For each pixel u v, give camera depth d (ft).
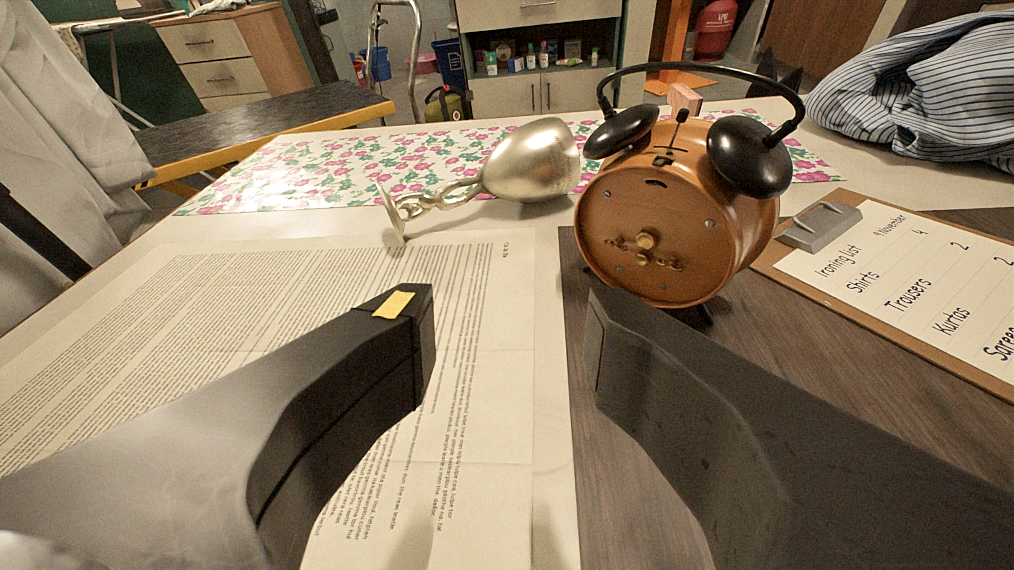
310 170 1.690
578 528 0.559
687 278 0.754
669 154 0.649
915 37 1.271
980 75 1.083
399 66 14.411
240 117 3.768
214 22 5.361
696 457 0.211
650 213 0.725
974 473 0.563
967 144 1.119
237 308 1.021
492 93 6.134
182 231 1.385
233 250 1.246
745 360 0.223
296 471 0.186
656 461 0.248
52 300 1.140
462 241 1.156
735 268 0.663
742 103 1.806
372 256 1.143
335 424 0.217
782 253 0.956
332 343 0.231
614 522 0.561
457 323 0.900
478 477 0.630
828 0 7.667
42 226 1.391
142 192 7.800
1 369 0.932
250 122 3.598
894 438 0.165
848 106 1.356
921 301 0.794
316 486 0.206
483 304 0.940
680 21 8.868
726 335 0.795
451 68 10.112
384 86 12.657
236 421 0.166
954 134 1.139
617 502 0.580
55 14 6.722
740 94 8.732
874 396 0.666
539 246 1.103
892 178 1.192
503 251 1.097
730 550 0.175
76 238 1.674
